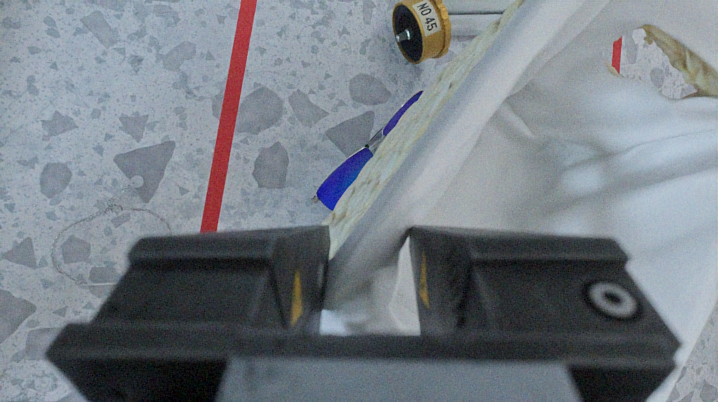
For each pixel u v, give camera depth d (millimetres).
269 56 301
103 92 266
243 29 295
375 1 329
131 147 270
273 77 301
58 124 258
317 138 309
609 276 59
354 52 321
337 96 315
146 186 272
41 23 258
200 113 284
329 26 316
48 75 257
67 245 256
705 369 424
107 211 264
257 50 298
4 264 246
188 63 283
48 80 257
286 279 75
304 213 303
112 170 266
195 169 281
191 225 279
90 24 266
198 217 281
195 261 63
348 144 316
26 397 246
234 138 290
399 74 332
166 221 270
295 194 302
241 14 296
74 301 256
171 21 281
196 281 61
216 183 285
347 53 319
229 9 293
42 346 250
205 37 287
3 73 250
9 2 253
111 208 261
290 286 78
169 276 62
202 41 287
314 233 113
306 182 305
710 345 428
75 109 261
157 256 63
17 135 251
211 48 288
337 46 317
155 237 67
